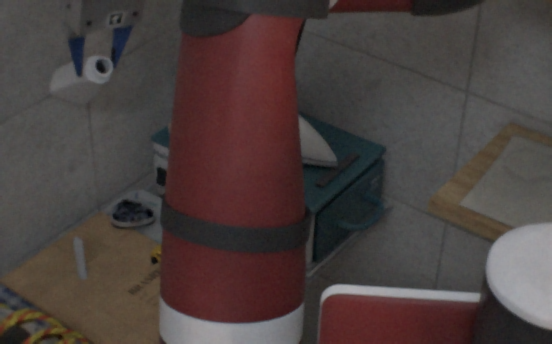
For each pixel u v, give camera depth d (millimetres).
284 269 680
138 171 1656
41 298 1380
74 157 1508
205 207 657
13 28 1302
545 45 1323
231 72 629
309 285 1890
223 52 629
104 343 1314
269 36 623
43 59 1371
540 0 1295
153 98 1612
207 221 659
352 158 1512
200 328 680
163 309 706
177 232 672
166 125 1670
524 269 512
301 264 698
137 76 1556
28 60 1348
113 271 1430
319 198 1436
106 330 1333
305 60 1615
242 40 623
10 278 1412
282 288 683
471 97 1444
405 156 1581
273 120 641
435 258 1648
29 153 1423
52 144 1456
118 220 1533
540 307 492
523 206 1251
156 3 1523
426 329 573
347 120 1622
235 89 631
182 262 677
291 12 622
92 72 1180
